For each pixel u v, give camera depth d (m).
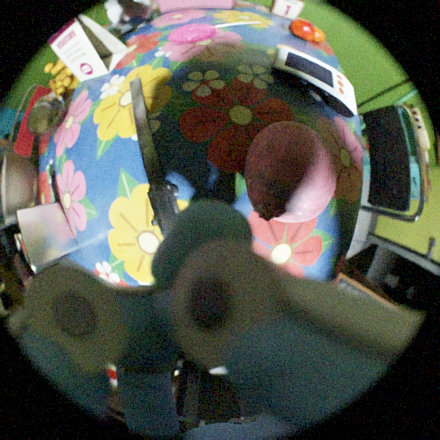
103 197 0.131
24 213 0.057
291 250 0.137
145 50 0.092
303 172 0.055
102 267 0.148
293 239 0.135
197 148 0.122
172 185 0.128
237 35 0.086
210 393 0.136
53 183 0.129
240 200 0.129
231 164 0.124
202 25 0.074
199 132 0.119
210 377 0.194
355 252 0.935
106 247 0.142
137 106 0.111
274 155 0.061
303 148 0.053
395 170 0.126
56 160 0.122
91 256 0.146
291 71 0.085
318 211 0.067
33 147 0.112
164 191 0.126
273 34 0.078
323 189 0.056
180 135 0.120
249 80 0.106
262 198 0.070
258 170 0.071
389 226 0.596
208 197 0.130
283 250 0.137
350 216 0.129
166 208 0.129
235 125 0.118
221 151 0.122
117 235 0.139
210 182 0.127
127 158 0.124
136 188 0.129
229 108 0.114
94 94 0.105
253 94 0.110
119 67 0.097
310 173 0.054
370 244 0.916
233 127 0.118
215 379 0.188
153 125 0.118
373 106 0.224
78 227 0.139
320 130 0.113
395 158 0.117
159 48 0.093
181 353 0.225
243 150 0.122
